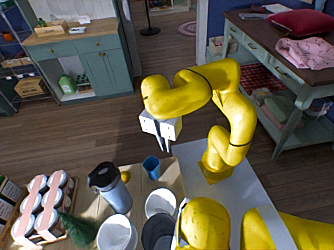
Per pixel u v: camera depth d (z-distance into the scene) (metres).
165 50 3.552
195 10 5.331
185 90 0.431
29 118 2.389
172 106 0.429
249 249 0.236
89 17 2.281
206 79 0.457
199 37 2.691
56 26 1.944
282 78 1.359
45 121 2.323
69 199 0.731
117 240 0.642
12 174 1.796
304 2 1.864
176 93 0.426
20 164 1.875
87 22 2.167
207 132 1.994
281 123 1.634
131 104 2.439
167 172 0.825
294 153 1.730
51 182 0.722
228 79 0.507
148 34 4.167
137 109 2.357
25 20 2.220
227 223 0.265
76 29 2.036
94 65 2.191
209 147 0.764
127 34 2.499
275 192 1.487
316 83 1.059
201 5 2.414
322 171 1.584
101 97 2.548
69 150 1.958
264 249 0.224
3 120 2.400
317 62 1.176
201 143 1.020
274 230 0.234
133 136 2.032
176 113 0.448
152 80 0.458
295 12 1.538
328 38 1.440
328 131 1.633
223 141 0.672
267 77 2.271
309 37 1.478
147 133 2.049
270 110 1.739
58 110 2.464
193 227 0.257
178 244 0.263
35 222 0.620
